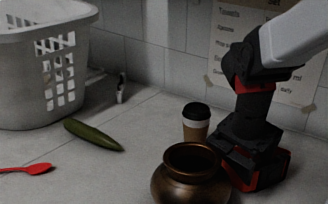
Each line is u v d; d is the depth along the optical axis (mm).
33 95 799
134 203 664
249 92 538
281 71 507
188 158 685
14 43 703
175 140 856
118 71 1161
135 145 828
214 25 900
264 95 537
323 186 737
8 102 785
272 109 929
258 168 670
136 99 1028
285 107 907
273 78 531
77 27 790
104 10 1068
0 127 845
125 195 682
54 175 721
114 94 1046
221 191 589
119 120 922
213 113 983
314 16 375
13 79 749
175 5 933
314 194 714
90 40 1160
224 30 891
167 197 576
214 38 917
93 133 800
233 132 624
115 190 692
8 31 676
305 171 777
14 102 789
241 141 616
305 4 387
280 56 440
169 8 947
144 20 1008
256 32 475
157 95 1059
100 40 1136
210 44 931
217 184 588
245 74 507
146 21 1006
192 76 1013
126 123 911
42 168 726
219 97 998
